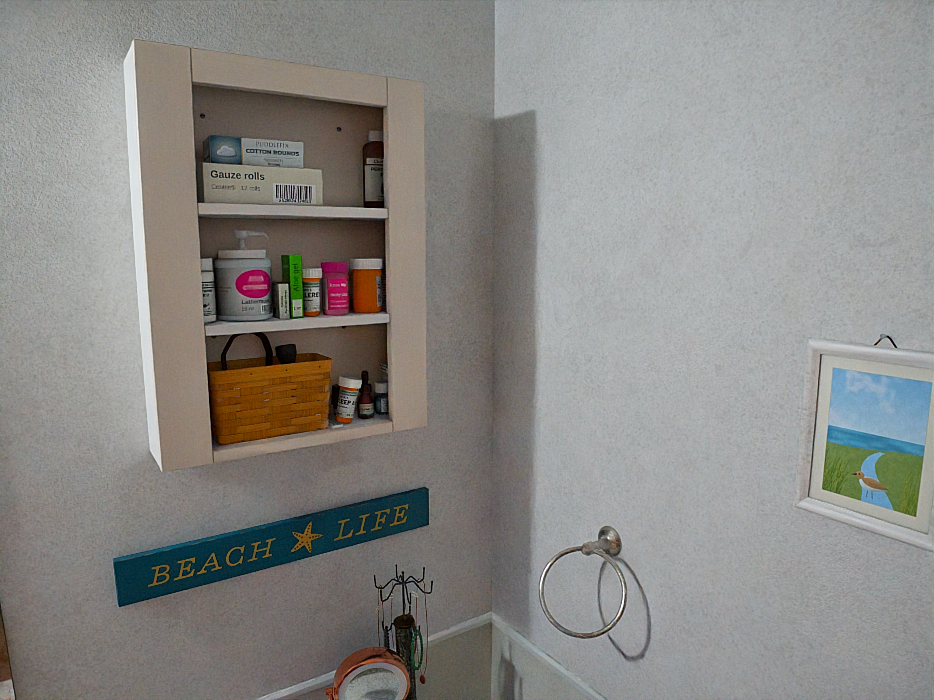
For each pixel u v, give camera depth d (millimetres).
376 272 1173
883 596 812
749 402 954
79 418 1024
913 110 736
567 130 1222
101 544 1064
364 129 1231
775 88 875
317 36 1163
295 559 1244
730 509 996
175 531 1132
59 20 937
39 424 992
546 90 1259
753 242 926
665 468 1097
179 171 945
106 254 1017
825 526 871
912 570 780
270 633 1259
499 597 1550
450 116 1342
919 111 731
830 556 868
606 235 1164
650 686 1165
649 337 1102
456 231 1386
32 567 1009
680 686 1106
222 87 976
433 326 1384
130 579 1074
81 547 1047
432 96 1312
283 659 1281
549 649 1405
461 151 1368
